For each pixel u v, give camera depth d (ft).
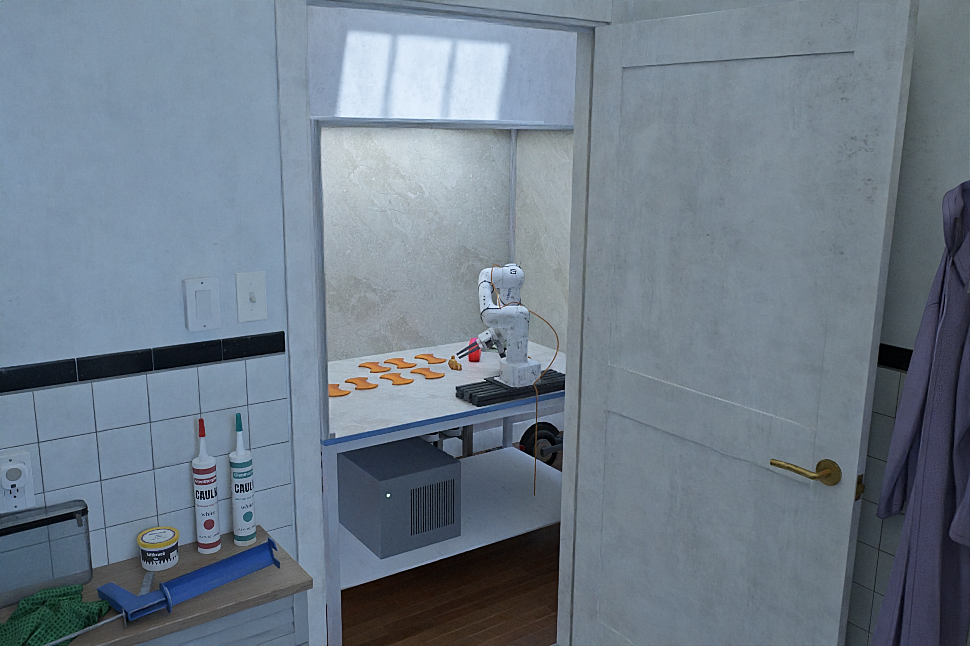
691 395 7.458
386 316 12.120
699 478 7.529
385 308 12.086
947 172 5.939
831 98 6.100
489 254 12.924
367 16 12.740
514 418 15.919
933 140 5.991
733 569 7.345
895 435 6.095
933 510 5.868
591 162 8.103
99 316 5.830
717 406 7.241
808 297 6.443
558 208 12.103
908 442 5.923
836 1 5.960
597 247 8.177
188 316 6.071
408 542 10.218
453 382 10.859
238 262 6.328
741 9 6.582
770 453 6.865
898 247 6.288
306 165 6.450
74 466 5.894
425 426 9.515
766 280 6.723
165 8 5.713
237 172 6.200
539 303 12.726
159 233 5.959
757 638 7.226
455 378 11.034
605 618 8.779
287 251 6.488
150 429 6.160
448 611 10.354
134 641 5.311
